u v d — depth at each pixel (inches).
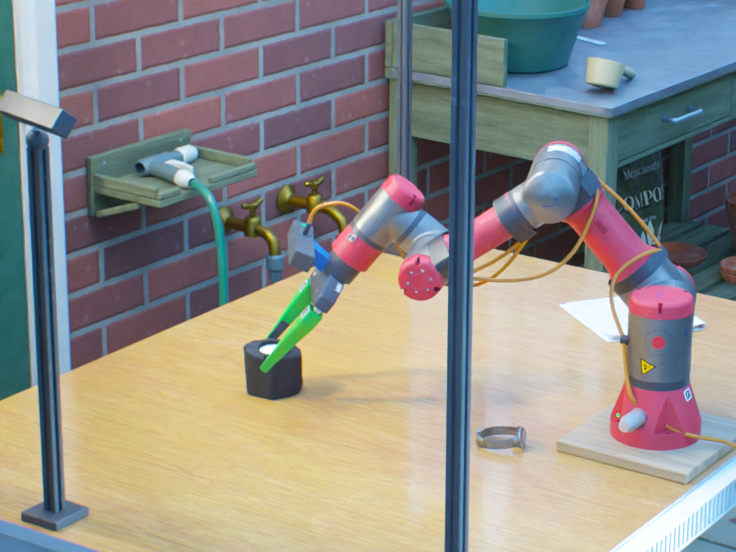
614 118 165.72
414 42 172.03
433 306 135.69
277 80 163.15
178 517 104.66
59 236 144.50
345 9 168.95
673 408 113.24
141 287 153.98
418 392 121.58
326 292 117.30
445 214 187.11
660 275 116.51
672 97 174.44
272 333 121.22
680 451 113.27
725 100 183.07
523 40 171.48
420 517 105.72
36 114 96.97
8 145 139.93
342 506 106.60
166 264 155.90
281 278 159.14
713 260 211.45
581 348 129.43
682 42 187.43
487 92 169.43
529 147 169.77
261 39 160.56
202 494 107.32
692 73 176.02
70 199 145.93
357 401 119.93
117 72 147.62
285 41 163.11
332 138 170.64
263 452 112.63
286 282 139.07
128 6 147.34
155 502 106.21
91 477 108.77
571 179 112.19
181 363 124.50
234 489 108.04
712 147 230.57
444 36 170.32
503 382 123.56
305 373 123.73
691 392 114.39
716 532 169.16
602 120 165.15
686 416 113.66
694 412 114.28
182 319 158.65
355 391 121.36
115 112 148.19
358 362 125.75
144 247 153.46
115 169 148.42
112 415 116.65
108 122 147.77
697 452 113.23
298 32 164.29
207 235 159.35
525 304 136.73
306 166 168.35
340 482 109.35
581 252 209.66
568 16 171.98
